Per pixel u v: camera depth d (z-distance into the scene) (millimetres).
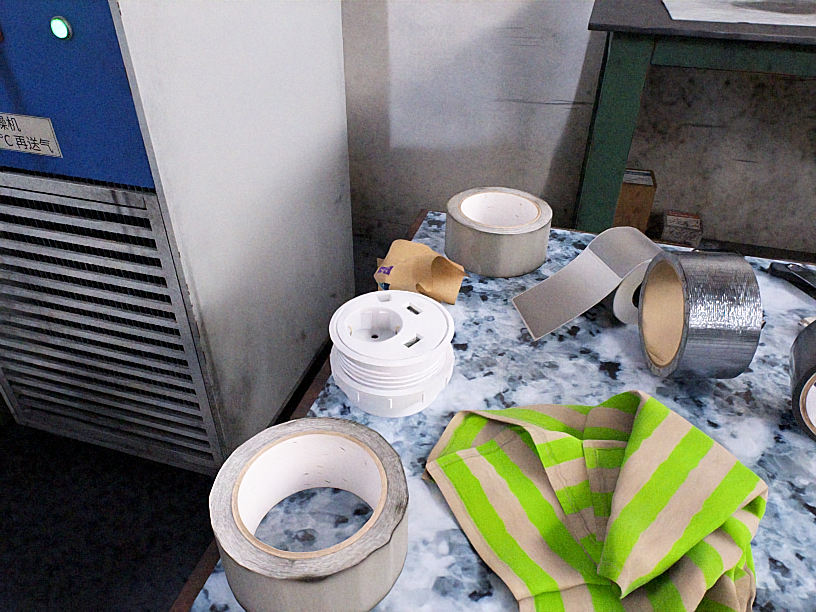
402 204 1796
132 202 762
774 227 1521
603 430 391
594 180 828
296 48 998
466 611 312
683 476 347
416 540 346
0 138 766
